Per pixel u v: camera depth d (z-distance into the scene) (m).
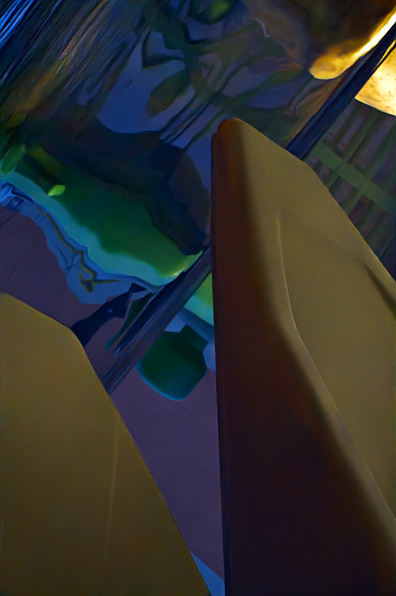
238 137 0.159
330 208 0.164
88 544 0.176
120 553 0.179
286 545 0.125
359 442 0.144
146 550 0.182
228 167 0.156
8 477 0.172
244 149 0.158
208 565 3.758
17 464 0.174
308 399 0.132
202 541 3.758
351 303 0.156
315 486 0.126
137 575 0.179
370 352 0.154
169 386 0.752
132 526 0.182
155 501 0.186
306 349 0.139
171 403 3.760
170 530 0.186
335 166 0.673
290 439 0.130
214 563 3.755
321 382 0.135
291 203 0.158
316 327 0.149
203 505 3.755
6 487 0.171
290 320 0.142
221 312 0.146
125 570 0.178
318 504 0.124
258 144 0.161
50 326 0.187
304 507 0.125
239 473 0.134
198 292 0.643
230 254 0.149
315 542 0.123
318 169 0.842
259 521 0.129
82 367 0.187
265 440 0.133
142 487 0.185
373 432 0.147
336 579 0.119
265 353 0.138
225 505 0.134
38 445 0.177
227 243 0.150
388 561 0.116
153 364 0.752
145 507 0.184
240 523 0.131
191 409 3.752
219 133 0.160
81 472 0.180
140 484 0.185
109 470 0.183
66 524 0.175
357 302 0.157
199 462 3.753
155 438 3.769
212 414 3.744
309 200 0.161
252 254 0.147
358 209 1.073
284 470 0.129
